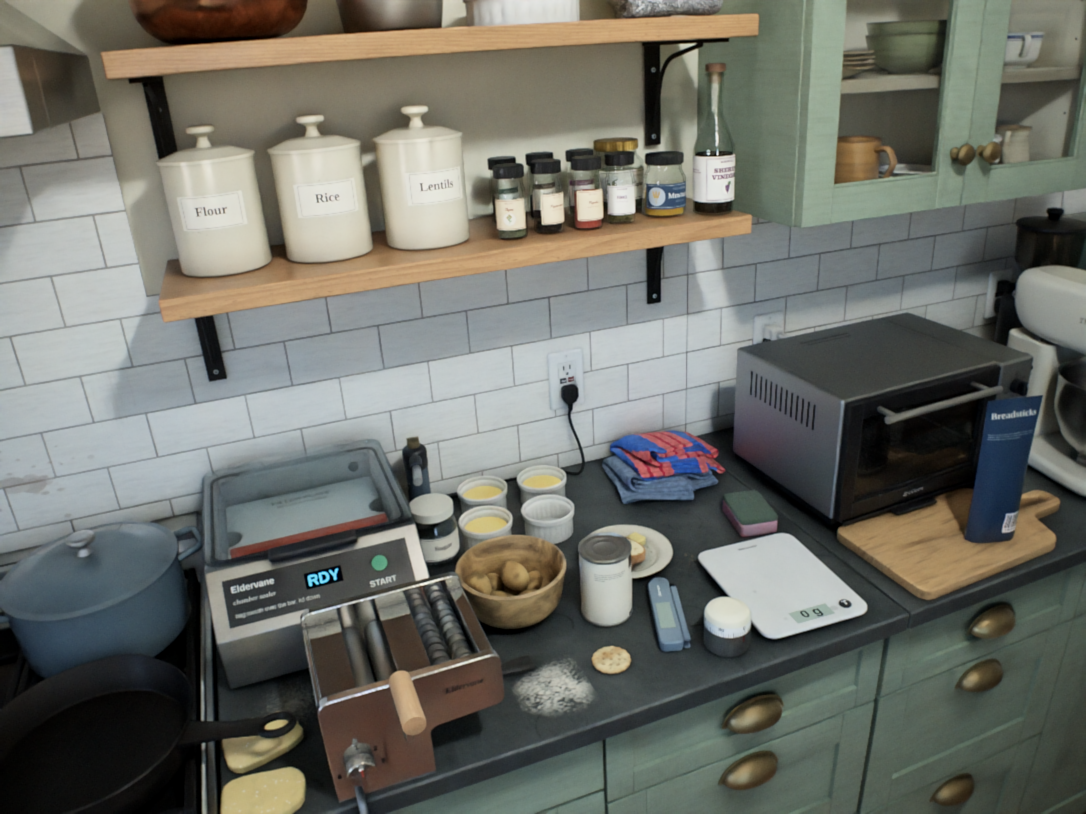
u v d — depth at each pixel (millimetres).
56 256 1157
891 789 1367
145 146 1157
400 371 1414
